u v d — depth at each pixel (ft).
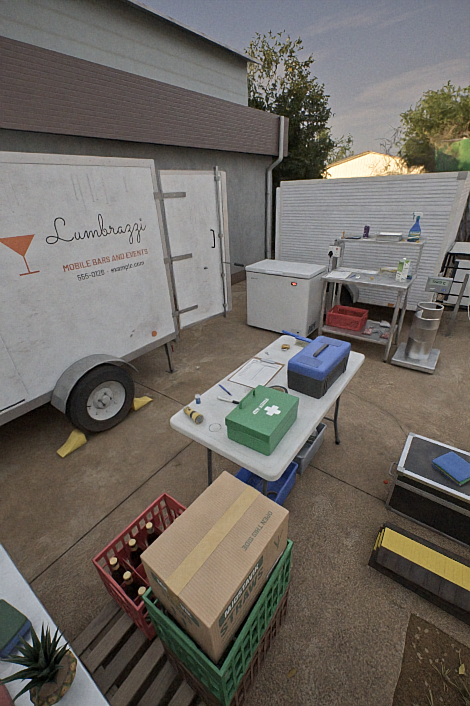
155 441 7.932
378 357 11.314
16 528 5.985
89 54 11.658
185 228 9.216
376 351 11.723
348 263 13.261
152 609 2.932
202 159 15.743
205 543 2.789
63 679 1.922
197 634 2.567
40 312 6.696
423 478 5.326
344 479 6.693
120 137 11.253
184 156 14.808
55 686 1.896
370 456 7.229
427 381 9.842
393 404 8.888
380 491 6.399
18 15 9.821
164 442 7.888
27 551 5.587
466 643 4.253
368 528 5.722
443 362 10.831
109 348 8.331
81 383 7.341
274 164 19.720
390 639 4.321
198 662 2.727
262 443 4.122
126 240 7.886
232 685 3.020
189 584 2.505
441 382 9.764
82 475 7.058
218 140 15.082
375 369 10.594
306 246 14.049
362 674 4.023
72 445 7.692
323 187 12.583
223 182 9.598
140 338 9.092
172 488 6.656
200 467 7.132
